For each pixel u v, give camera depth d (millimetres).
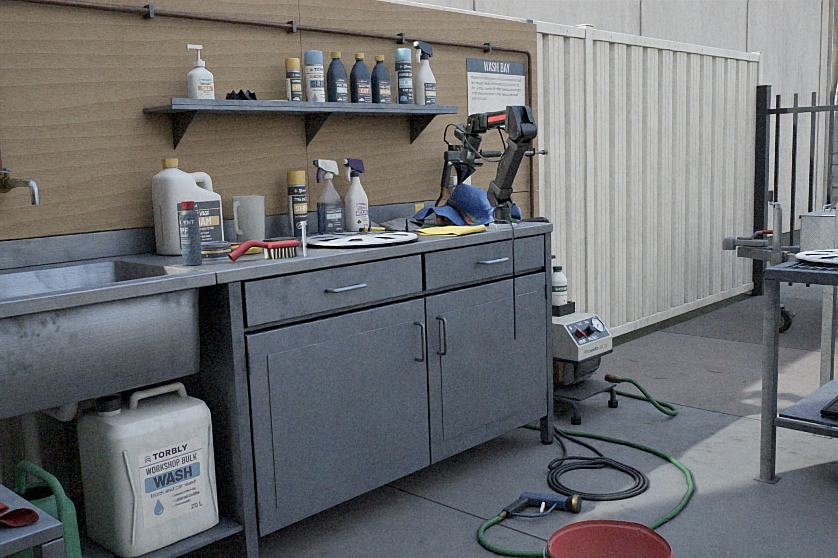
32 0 2312
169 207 2505
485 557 2415
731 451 3177
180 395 2300
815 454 3116
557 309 3730
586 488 2879
